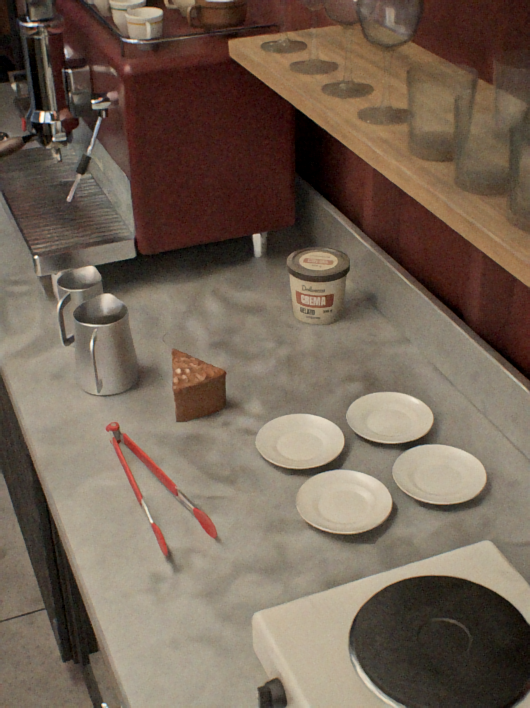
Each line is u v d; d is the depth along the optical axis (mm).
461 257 1643
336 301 1762
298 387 1624
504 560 1201
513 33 1338
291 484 1429
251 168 1851
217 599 1253
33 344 1742
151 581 1280
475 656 1069
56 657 2350
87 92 1727
